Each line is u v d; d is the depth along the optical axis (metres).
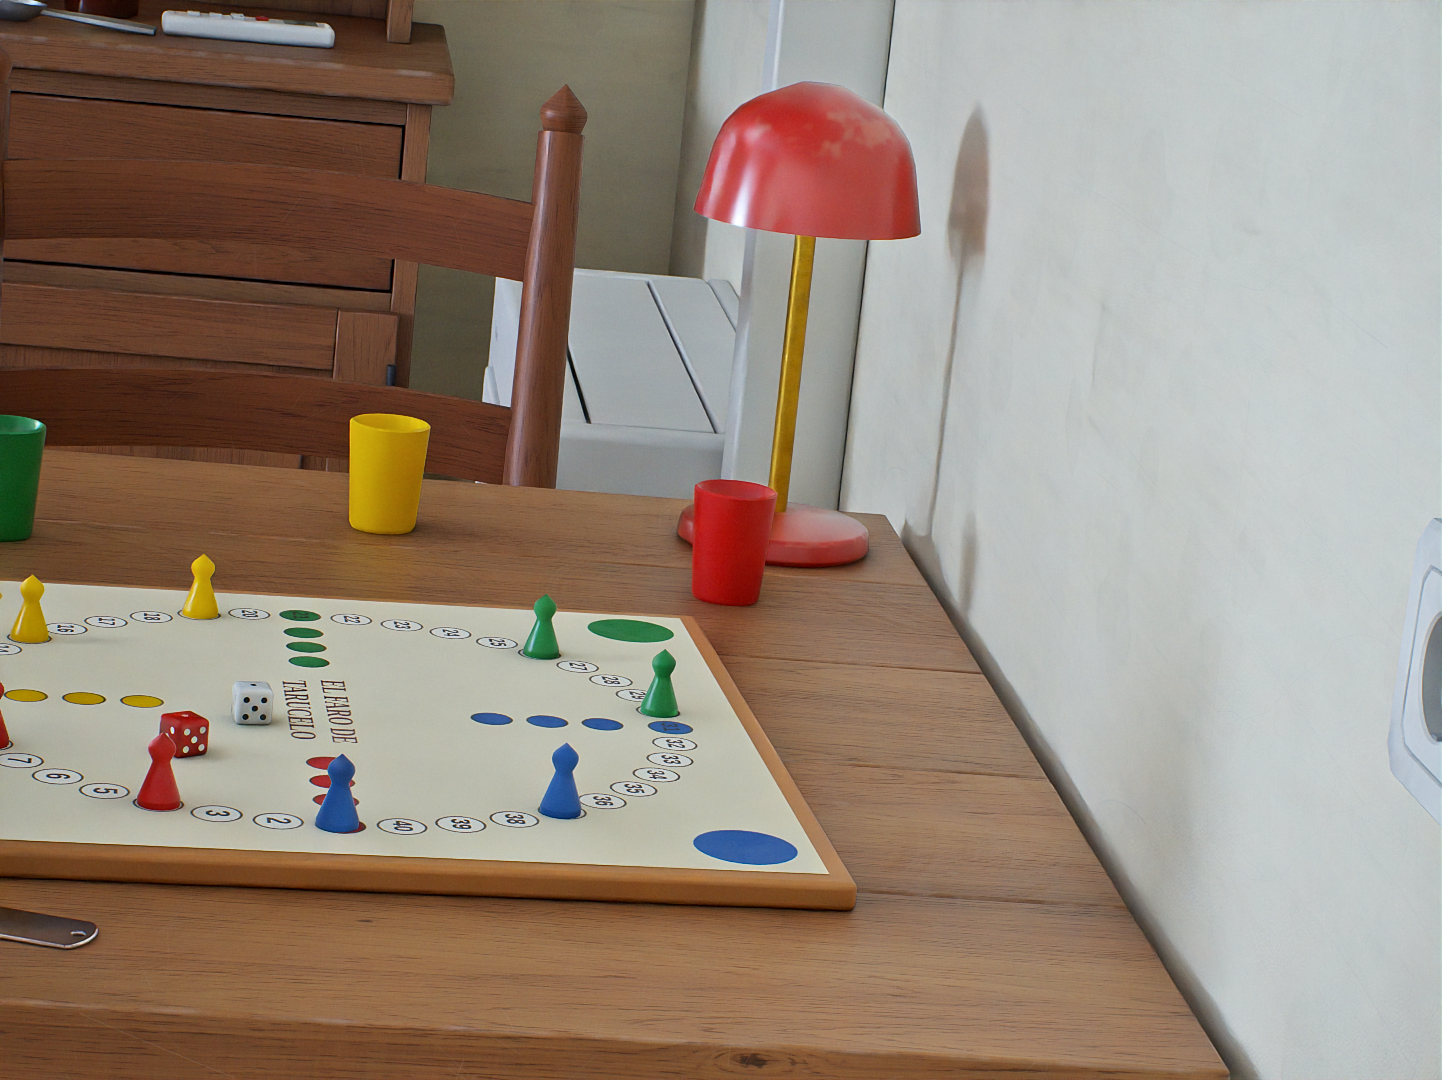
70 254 3.096
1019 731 1.703
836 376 2.311
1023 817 1.509
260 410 2.224
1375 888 1.132
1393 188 1.169
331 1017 1.202
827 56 2.260
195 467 2.001
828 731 1.607
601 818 1.408
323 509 1.933
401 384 3.155
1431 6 1.143
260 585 1.759
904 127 2.185
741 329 2.325
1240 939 1.285
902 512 2.085
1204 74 1.437
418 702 1.542
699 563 1.817
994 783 1.554
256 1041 1.199
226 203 2.212
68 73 3.059
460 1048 1.207
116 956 1.237
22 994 1.192
